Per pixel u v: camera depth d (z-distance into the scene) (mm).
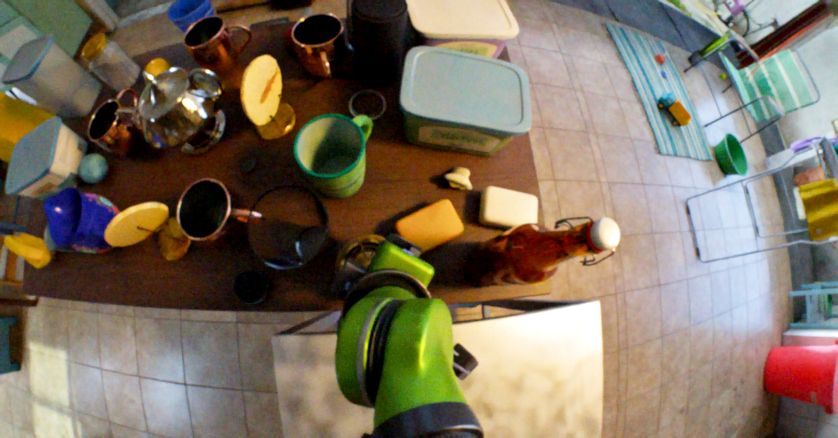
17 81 245
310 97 477
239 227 369
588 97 1505
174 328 1062
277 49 492
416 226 419
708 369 1266
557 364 434
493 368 425
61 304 977
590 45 1615
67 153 353
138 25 1343
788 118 1827
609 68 1590
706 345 1294
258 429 1023
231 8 1382
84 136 419
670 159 1506
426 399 105
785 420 1156
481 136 415
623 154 1454
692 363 1263
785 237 1609
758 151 1751
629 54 1651
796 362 1051
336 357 131
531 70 1492
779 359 1213
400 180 463
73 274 368
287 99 473
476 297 440
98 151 418
